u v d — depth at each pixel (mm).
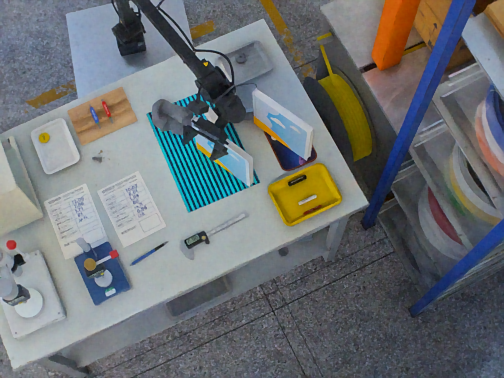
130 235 2216
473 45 1593
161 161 2294
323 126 2321
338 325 2889
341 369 2831
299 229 2211
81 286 2168
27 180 2229
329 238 2675
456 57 2335
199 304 2719
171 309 2720
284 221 2200
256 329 2891
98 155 2306
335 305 2915
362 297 2923
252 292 2941
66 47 3337
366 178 2933
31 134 2319
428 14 2326
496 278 2934
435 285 2449
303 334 2880
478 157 1857
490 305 2898
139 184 2270
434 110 2365
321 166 2258
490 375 2806
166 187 2265
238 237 2207
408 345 2855
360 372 2826
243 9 3379
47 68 3303
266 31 2441
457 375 2810
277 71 2389
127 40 2491
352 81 2570
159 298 2151
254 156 2292
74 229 2226
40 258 2161
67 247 2208
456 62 2377
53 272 2184
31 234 2225
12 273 2070
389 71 2415
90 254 2078
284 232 2209
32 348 2109
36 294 2105
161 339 2886
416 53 2436
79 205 2251
